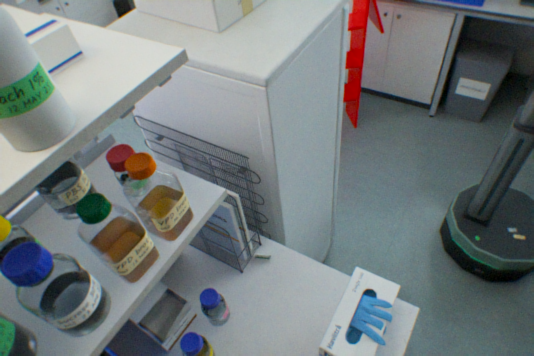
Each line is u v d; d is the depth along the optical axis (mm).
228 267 1220
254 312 1114
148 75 476
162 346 1033
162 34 1039
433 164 2600
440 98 3060
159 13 1098
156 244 678
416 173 2560
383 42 2707
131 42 539
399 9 2481
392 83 2909
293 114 1065
